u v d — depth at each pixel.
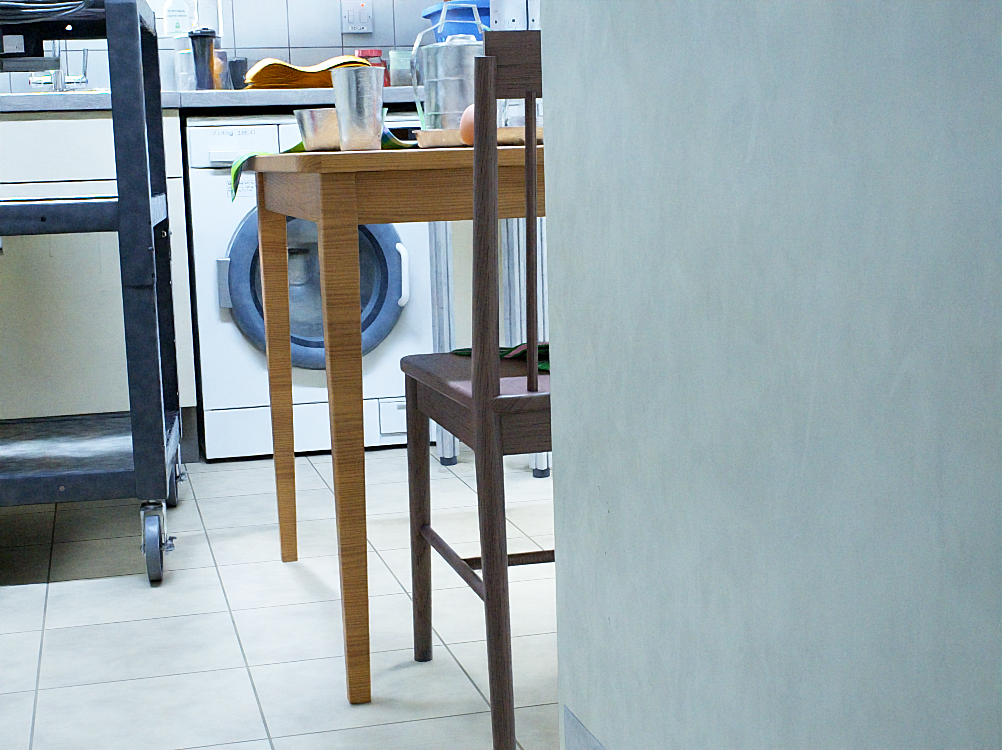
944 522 0.810
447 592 2.649
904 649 0.860
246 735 2.019
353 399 2.061
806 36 0.923
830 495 0.934
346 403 2.059
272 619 2.525
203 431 3.867
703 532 1.133
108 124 3.648
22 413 3.685
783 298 0.977
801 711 0.993
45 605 2.647
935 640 0.827
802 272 0.949
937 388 0.808
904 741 0.867
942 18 0.779
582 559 1.420
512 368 2.075
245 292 3.748
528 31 1.751
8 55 3.210
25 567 2.903
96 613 2.590
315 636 2.428
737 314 1.048
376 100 2.067
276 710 2.107
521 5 3.550
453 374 2.036
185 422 3.845
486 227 1.788
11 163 3.605
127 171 2.686
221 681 2.232
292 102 3.728
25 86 4.154
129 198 2.692
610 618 1.354
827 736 0.959
